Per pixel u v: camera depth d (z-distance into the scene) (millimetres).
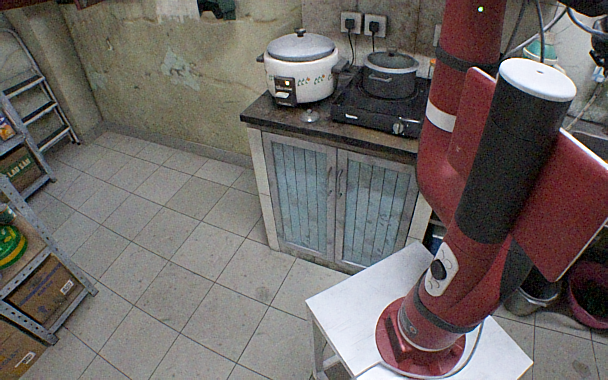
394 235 1284
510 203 350
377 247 1371
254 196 2000
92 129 2495
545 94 258
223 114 1963
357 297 781
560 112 268
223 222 1854
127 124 2463
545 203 329
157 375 1216
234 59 1668
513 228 390
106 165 2280
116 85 2204
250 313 1451
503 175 332
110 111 2453
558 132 296
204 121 2071
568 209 298
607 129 1026
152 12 1651
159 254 1692
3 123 1738
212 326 1400
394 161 1054
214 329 1390
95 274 1582
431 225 1707
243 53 1623
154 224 1848
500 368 620
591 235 278
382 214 1236
